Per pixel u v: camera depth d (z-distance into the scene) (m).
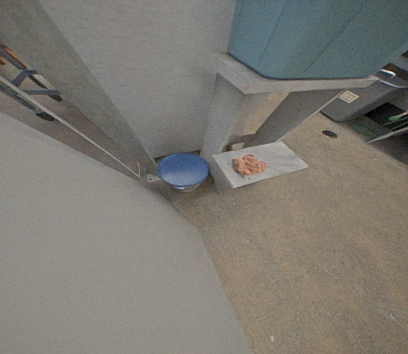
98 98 0.181
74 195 0.071
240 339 0.075
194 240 0.228
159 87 0.283
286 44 0.131
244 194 0.597
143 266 0.065
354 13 0.114
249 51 0.169
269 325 0.370
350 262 0.487
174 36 0.208
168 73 0.260
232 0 0.188
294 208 0.586
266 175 0.377
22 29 0.108
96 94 0.175
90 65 0.213
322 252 0.495
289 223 0.545
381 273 0.478
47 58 0.128
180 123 0.421
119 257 0.057
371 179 0.745
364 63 0.182
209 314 0.072
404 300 0.440
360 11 0.113
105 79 0.238
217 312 0.081
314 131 0.958
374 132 1.026
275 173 0.385
